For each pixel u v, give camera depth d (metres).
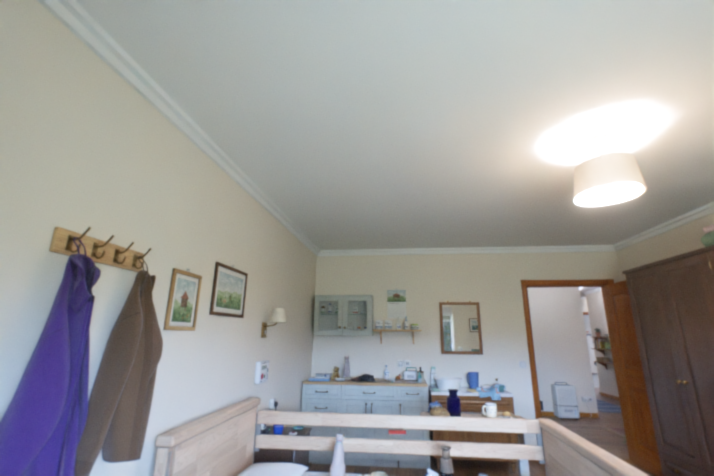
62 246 1.231
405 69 1.571
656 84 1.656
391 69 1.571
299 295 4.105
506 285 4.599
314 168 2.511
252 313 2.812
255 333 2.862
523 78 1.621
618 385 4.277
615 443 4.724
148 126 1.689
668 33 1.379
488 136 2.093
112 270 1.462
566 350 6.556
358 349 4.588
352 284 4.816
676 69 1.563
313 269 4.779
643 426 3.782
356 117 1.919
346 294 4.790
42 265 1.180
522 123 1.963
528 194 2.944
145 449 1.630
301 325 4.163
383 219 3.606
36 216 1.164
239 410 2.222
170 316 1.807
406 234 4.136
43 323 1.180
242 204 2.672
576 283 4.499
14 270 1.095
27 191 1.137
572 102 1.785
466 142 2.159
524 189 2.844
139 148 1.627
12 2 1.107
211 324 2.208
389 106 1.825
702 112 1.860
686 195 2.943
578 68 1.559
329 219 3.619
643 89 1.689
